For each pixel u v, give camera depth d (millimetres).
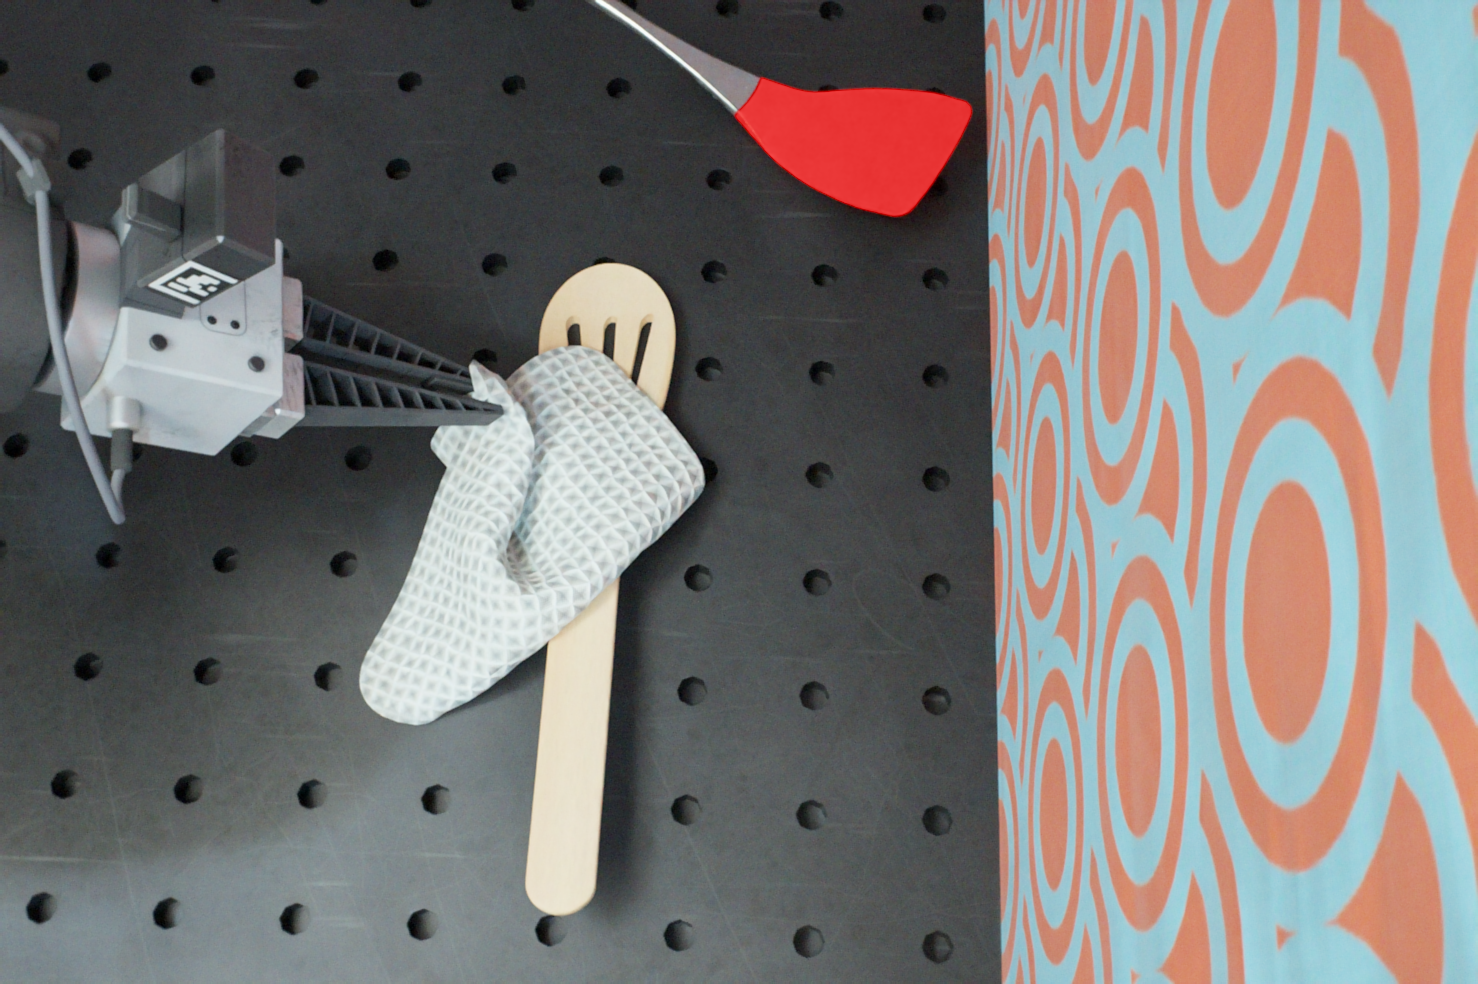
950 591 674
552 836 602
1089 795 469
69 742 654
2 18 785
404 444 701
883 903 628
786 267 731
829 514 687
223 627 671
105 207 746
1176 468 383
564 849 600
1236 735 327
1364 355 264
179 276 491
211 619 673
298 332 588
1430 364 238
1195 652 360
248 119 763
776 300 725
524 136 758
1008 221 676
